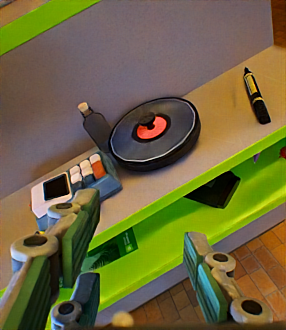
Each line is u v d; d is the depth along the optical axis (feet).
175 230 1.819
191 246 0.507
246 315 0.331
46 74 1.436
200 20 1.564
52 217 0.408
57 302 1.779
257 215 1.732
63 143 1.700
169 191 1.321
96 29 1.399
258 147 1.353
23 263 0.290
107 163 1.474
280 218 3.302
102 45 1.453
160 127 1.486
